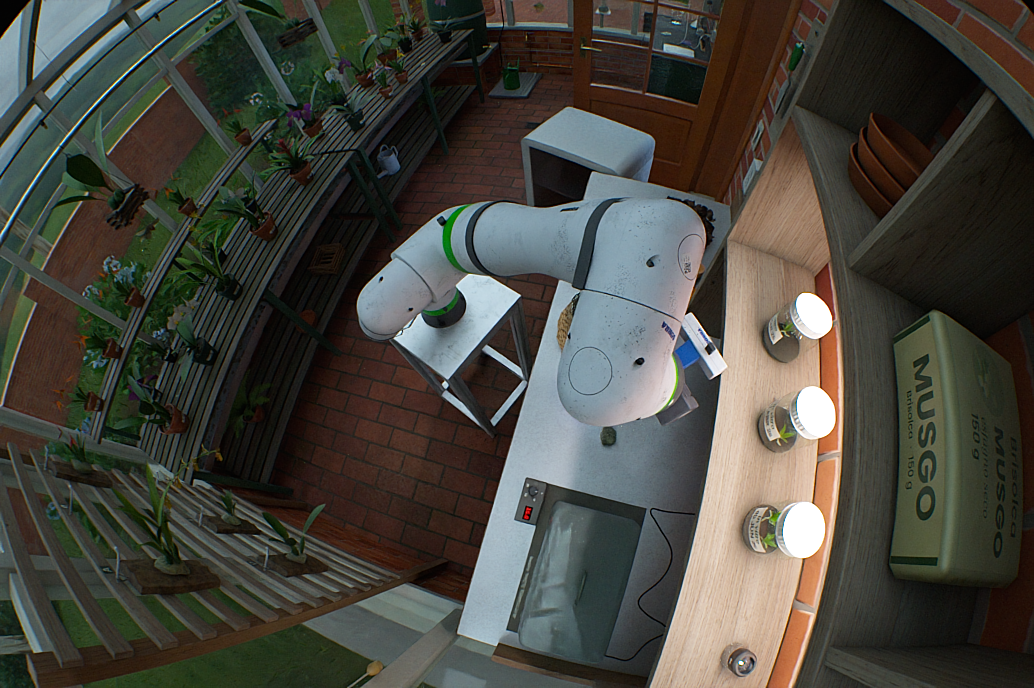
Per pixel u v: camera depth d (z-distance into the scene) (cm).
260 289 141.4
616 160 132.9
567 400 34.6
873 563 18.2
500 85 282.6
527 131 261.1
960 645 13.9
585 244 33.0
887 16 11.4
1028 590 9.7
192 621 40.1
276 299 152.2
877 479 19.6
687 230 28.1
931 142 22.2
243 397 178.5
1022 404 14.3
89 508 47.1
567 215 35.2
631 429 102.7
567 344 35.4
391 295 57.0
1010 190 7.4
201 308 144.5
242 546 84.5
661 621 89.1
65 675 13.9
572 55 261.3
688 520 95.2
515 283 220.6
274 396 193.8
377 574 113.4
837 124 29.8
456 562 183.7
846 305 23.7
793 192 45.0
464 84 273.8
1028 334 13.3
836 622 17.6
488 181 246.6
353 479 198.6
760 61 117.4
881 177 21.7
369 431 204.6
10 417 55.0
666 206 28.0
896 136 21.4
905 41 12.7
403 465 198.3
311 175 155.8
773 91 77.1
